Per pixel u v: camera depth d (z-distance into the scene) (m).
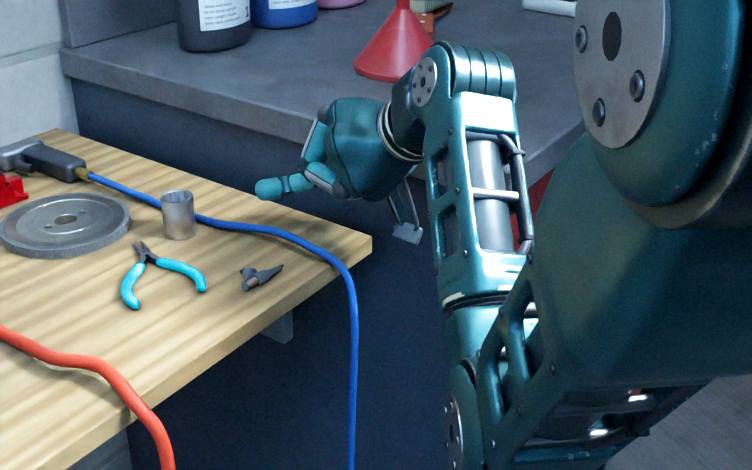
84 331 0.692
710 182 0.205
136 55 1.040
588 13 0.244
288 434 1.112
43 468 0.562
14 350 0.668
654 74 0.203
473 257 0.563
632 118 0.217
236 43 1.069
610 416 0.457
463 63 0.611
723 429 1.783
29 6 1.015
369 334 0.950
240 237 0.839
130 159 1.005
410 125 0.662
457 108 0.601
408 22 0.970
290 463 1.135
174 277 0.769
